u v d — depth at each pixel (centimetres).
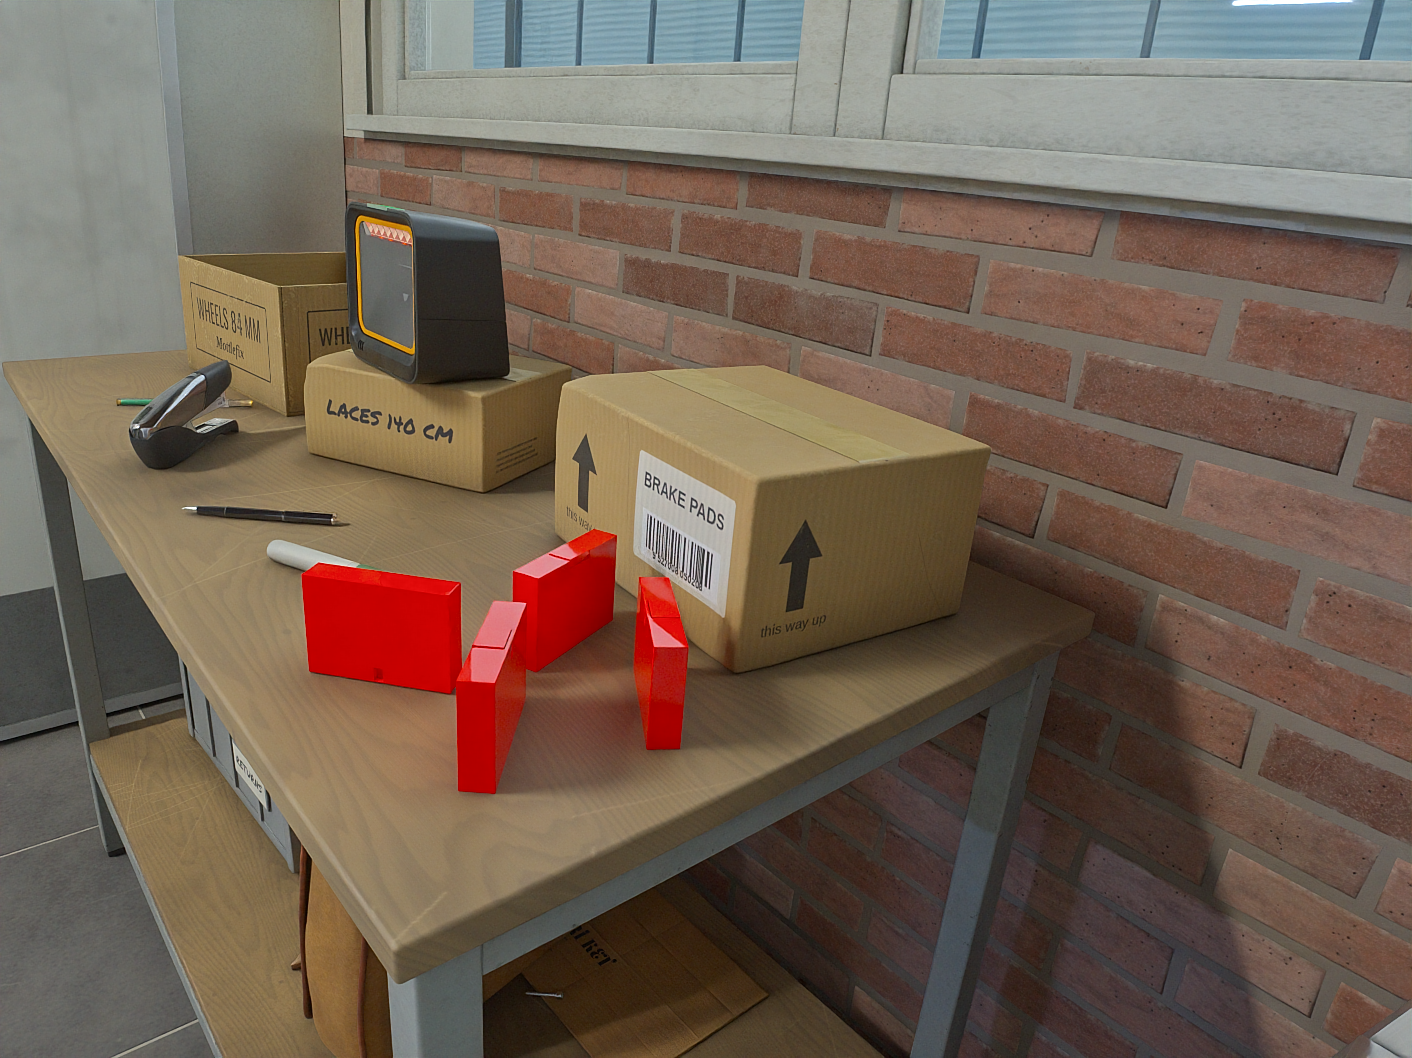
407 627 56.8
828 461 62.2
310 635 58.0
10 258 151.8
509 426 93.0
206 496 85.0
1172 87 74.3
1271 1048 78.6
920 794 103.8
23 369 121.0
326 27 177.5
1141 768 83.6
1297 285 67.9
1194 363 74.5
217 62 167.5
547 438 100.4
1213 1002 82.0
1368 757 69.7
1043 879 93.3
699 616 65.6
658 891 124.4
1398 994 70.5
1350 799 71.0
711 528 62.8
